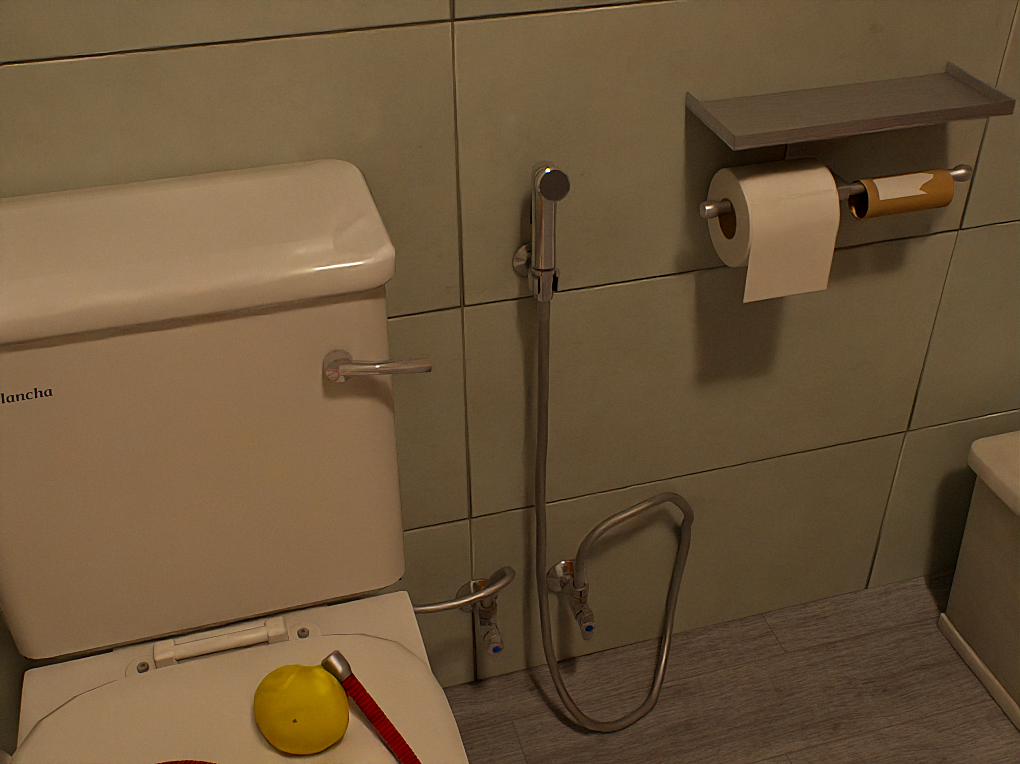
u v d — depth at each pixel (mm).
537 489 1294
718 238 1155
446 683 1522
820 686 1528
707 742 1456
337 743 926
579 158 1118
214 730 936
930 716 1488
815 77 1141
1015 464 1405
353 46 990
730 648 1583
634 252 1202
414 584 1396
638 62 1076
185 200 958
